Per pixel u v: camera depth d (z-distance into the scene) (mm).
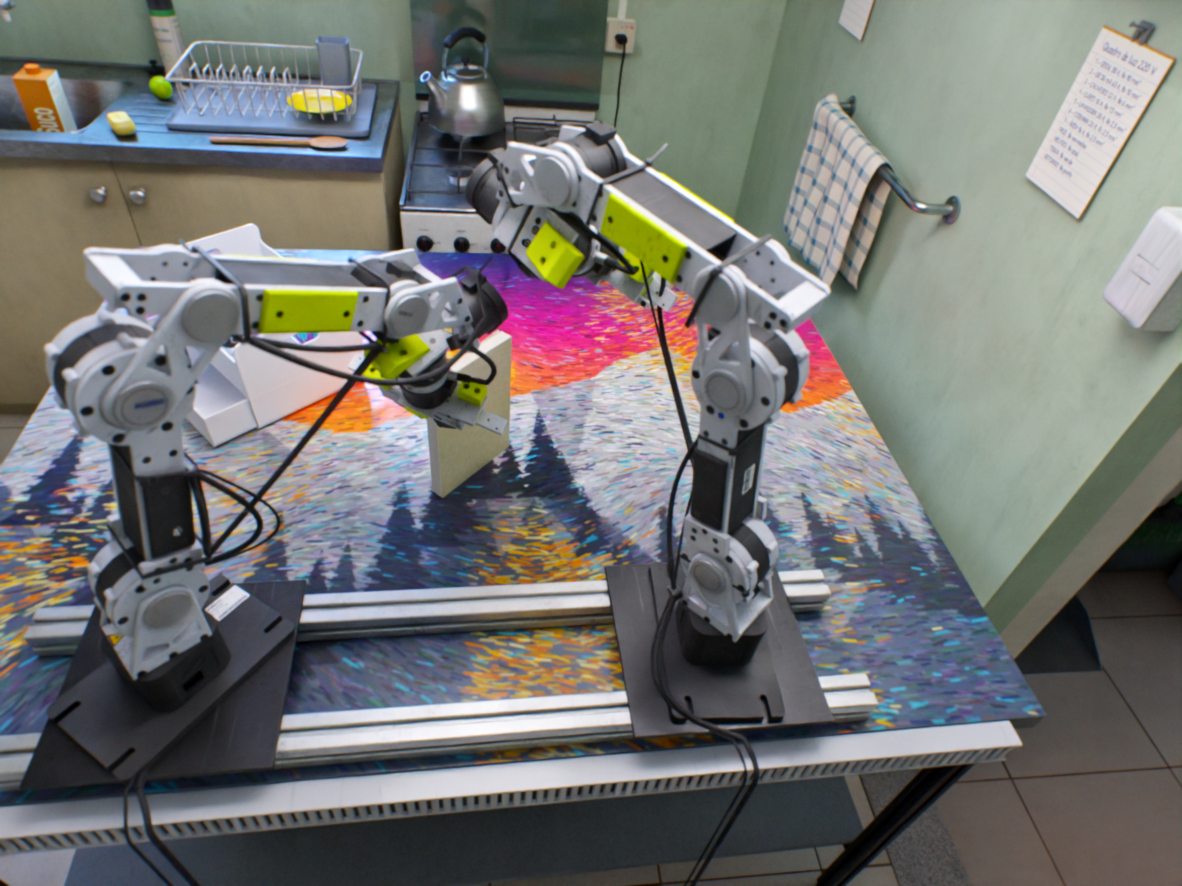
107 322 553
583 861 1238
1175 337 876
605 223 631
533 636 915
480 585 962
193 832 761
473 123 1844
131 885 1154
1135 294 867
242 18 1904
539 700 811
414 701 840
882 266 1524
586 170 629
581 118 2077
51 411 1120
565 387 1274
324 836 1230
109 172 1674
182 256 579
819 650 938
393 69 2023
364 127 1788
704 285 584
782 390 615
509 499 1075
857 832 1313
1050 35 1068
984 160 1210
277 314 597
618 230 625
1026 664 1868
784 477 1161
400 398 867
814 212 1655
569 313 1441
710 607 790
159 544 638
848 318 1668
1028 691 922
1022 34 1124
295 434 1132
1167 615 2029
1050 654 1896
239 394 1176
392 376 735
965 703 902
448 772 789
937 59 1335
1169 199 883
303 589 880
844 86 1682
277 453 1100
